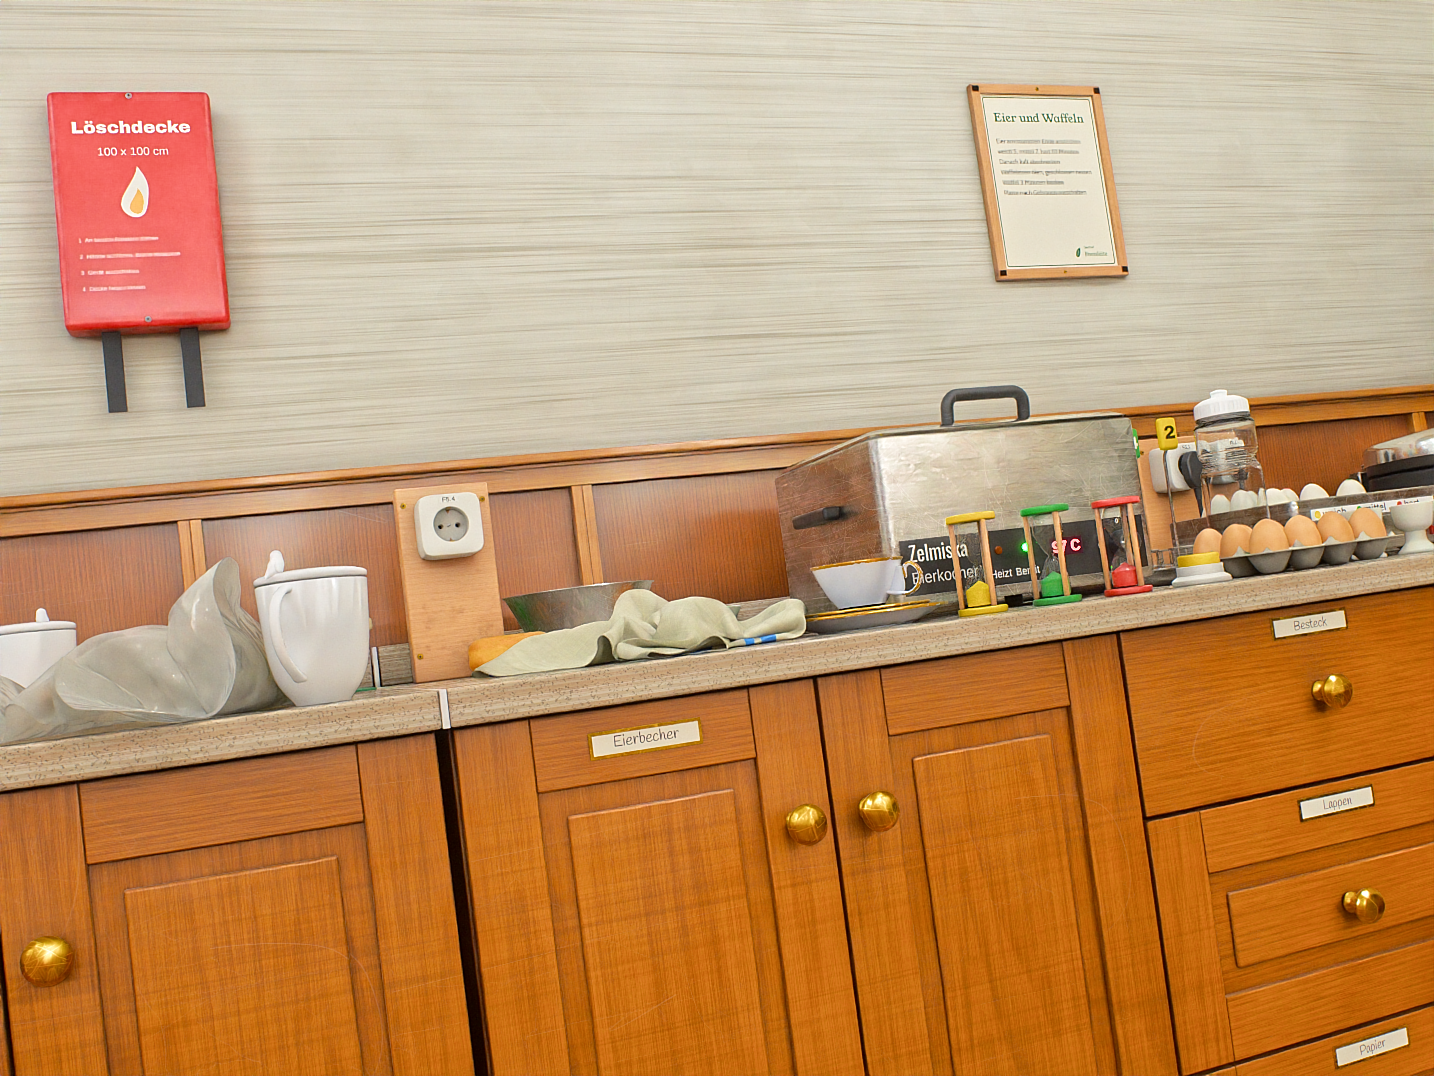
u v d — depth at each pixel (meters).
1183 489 1.979
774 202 1.922
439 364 1.741
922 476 1.422
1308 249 2.235
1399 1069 1.278
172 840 0.953
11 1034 0.907
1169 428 1.734
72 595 1.565
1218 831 1.239
